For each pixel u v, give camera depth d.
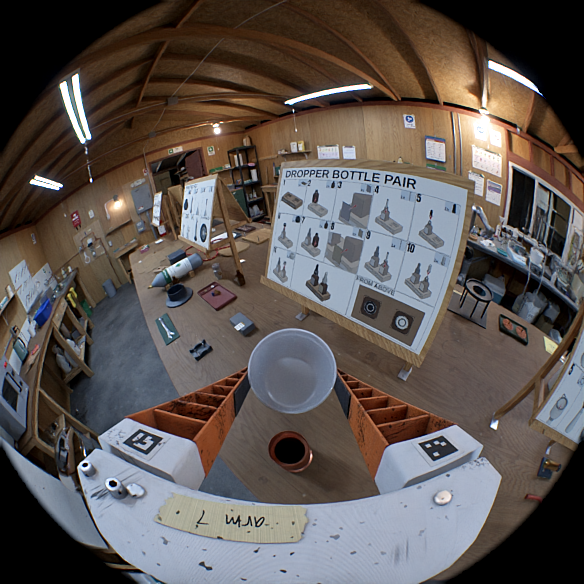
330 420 0.445
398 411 0.093
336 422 0.439
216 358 0.639
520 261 1.022
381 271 0.349
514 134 0.577
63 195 1.608
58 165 0.944
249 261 1.138
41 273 1.443
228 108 2.509
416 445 0.056
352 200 0.359
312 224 0.436
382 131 1.988
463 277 1.557
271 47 0.815
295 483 0.327
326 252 0.426
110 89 0.556
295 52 0.953
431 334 0.298
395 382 0.493
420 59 0.511
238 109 2.605
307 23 0.434
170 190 1.474
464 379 0.431
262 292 0.893
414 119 1.551
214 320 0.787
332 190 0.383
